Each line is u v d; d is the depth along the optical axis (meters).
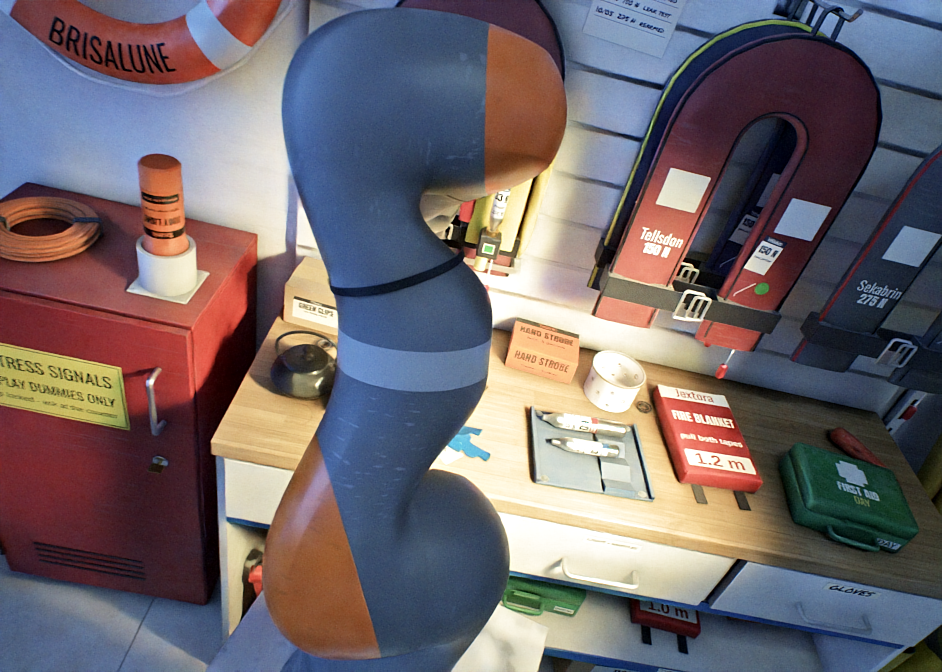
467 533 0.588
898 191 1.252
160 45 1.093
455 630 0.593
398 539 0.551
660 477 1.255
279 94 1.248
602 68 1.153
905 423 1.646
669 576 1.232
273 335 1.327
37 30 1.093
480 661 0.940
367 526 0.534
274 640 0.899
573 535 1.176
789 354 1.503
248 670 0.862
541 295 1.450
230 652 0.874
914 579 1.195
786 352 1.500
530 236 1.316
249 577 1.488
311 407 1.196
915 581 1.192
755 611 1.284
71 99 1.282
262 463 1.112
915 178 1.057
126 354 1.169
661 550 1.186
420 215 0.510
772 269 1.161
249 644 0.888
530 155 0.489
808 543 1.206
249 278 1.434
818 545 1.208
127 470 1.367
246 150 1.322
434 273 0.498
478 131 0.462
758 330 1.236
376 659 0.679
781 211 1.098
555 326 1.499
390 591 0.547
